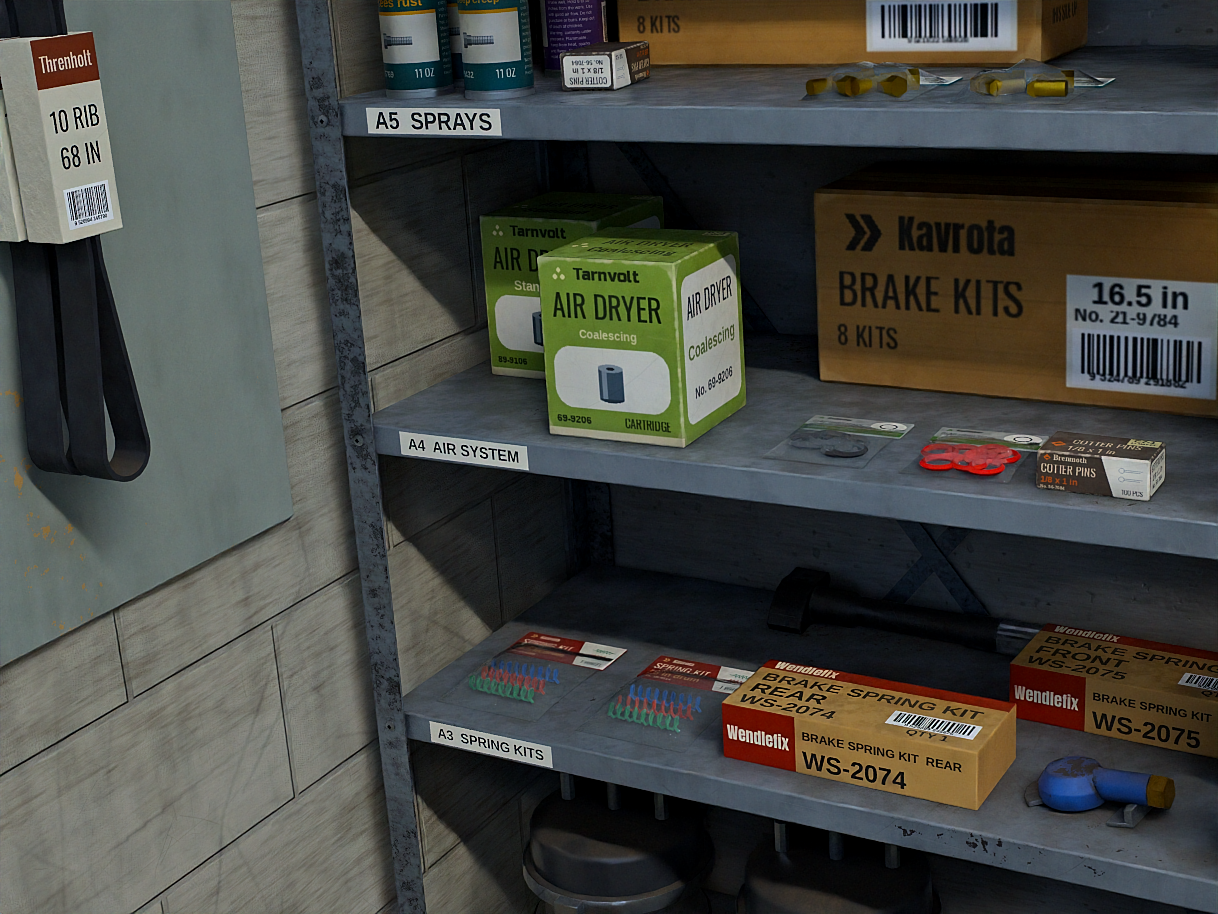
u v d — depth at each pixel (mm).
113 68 1518
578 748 1797
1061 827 1594
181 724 1705
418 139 1938
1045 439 1614
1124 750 1720
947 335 1753
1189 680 1719
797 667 1804
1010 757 1701
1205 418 1650
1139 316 1651
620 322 1653
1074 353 1693
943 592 2056
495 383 1915
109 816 1633
